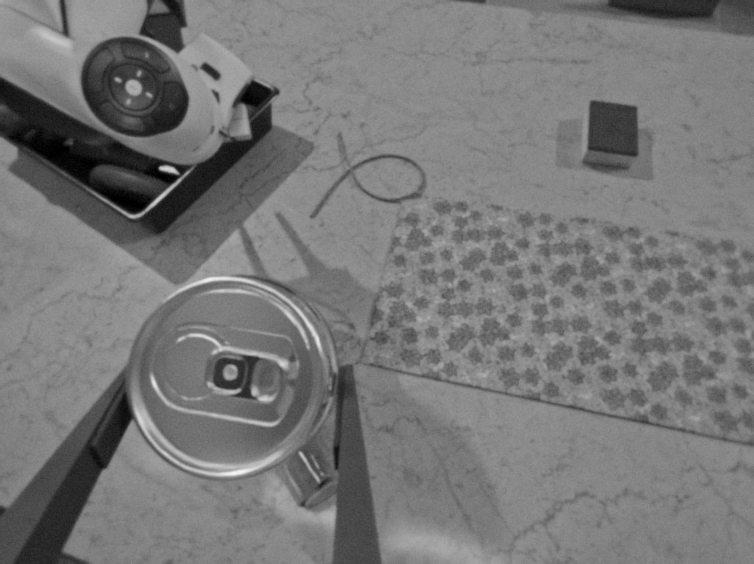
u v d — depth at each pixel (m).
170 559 0.497
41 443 0.564
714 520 0.485
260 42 0.908
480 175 0.720
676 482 0.504
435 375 0.571
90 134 0.396
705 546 0.475
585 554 0.477
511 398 0.556
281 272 0.658
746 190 0.678
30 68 0.358
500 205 0.691
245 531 0.506
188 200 0.706
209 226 0.704
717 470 0.507
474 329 0.597
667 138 0.733
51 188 0.759
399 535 0.495
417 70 0.843
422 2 0.939
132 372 0.147
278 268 0.661
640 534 0.483
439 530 0.495
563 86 0.801
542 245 0.650
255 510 0.515
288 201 0.717
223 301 0.149
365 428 0.550
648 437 0.527
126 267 0.677
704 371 0.555
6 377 0.607
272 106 0.820
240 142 0.734
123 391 0.151
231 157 0.737
